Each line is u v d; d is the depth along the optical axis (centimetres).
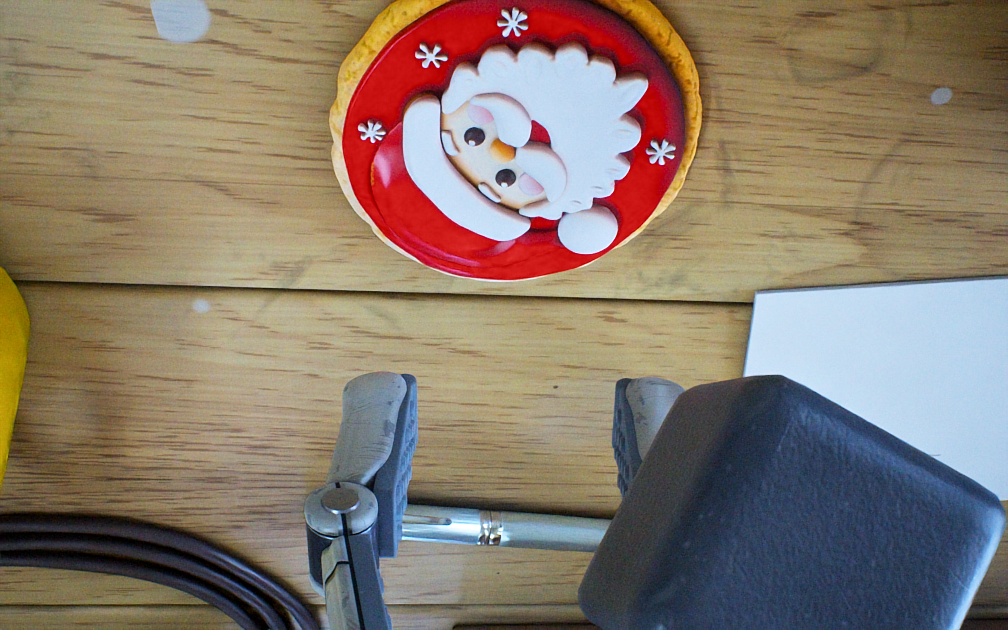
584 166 38.1
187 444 46.0
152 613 51.6
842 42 38.1
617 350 44.9
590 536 49.1
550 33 35.8
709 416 11.7
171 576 49.7
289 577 50.9
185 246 40.7
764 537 10.9
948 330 45.3
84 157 38.5
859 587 11.0
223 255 41.1
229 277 41.6
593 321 44.0
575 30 35.8
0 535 47.8
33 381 43.6
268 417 45.5
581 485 49.0
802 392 11.2
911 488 11.2
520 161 37.6
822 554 11.0
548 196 38.5
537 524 48.8
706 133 39.7
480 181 38.5
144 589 50.7
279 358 43.9
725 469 11.0
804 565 11.0
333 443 46.6
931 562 11.1
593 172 38.2
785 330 44.7
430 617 53.2
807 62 38.4
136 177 39.0
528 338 44.3
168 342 43.1
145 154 38.6
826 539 11.0
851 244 42.9
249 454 46.6
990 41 38.5
